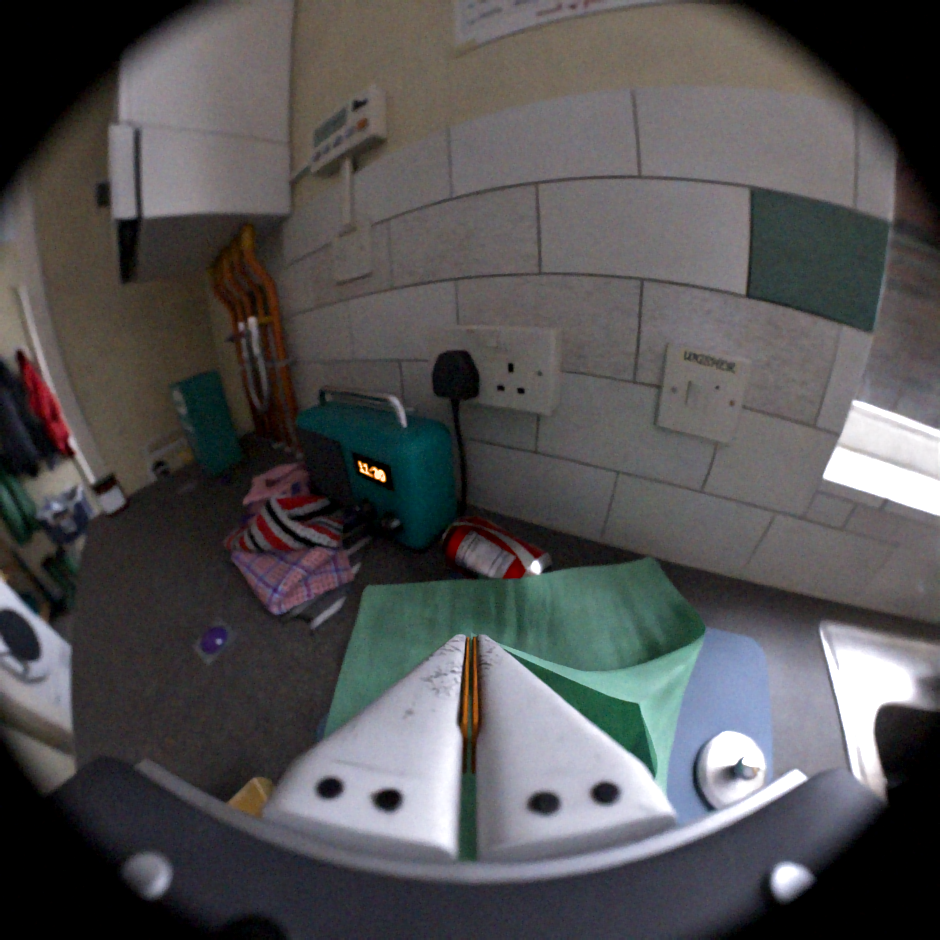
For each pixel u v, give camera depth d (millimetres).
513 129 184
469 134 203
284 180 328
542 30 105
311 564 301
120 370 549
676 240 177
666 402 243
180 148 167
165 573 296
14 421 537
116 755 85
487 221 253
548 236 234
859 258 84
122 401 579
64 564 857
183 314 690
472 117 195
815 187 80
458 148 217
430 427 315
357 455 321
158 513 427
